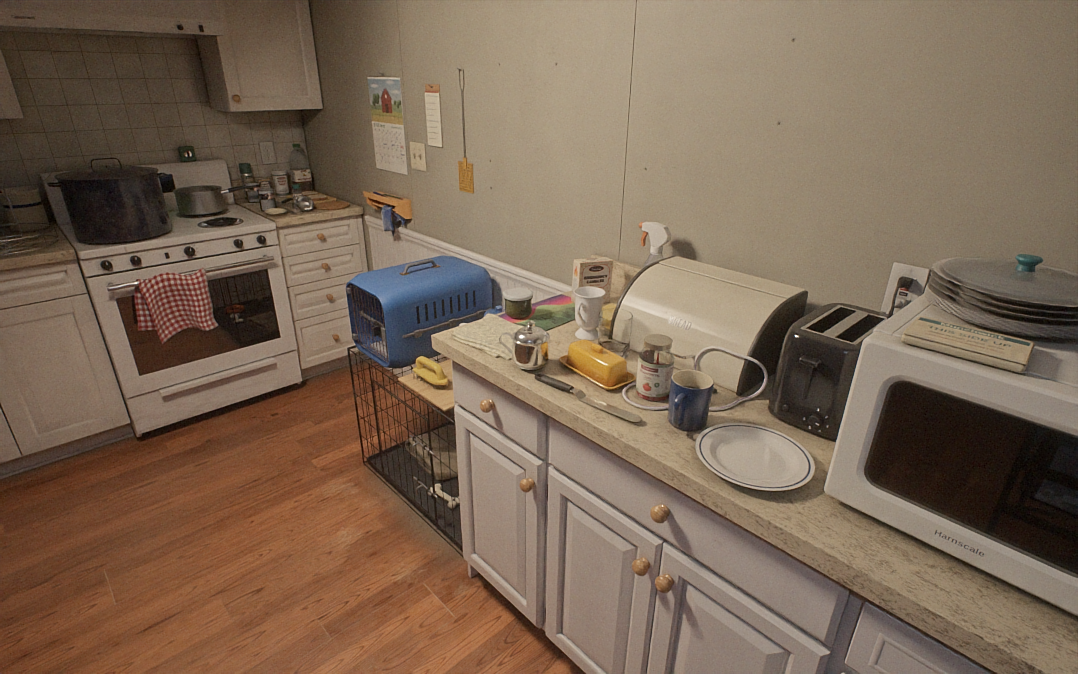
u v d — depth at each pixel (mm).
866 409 865
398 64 2440
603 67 1687
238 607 1850
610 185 1789
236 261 2660
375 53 2545
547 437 1391
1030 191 1071
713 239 1579
